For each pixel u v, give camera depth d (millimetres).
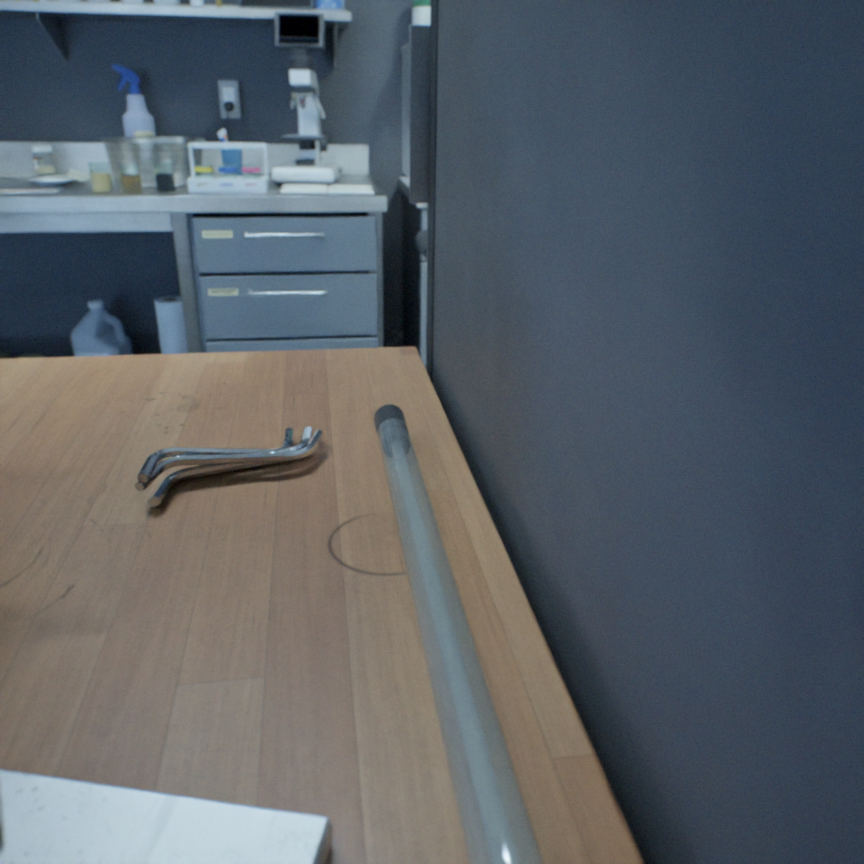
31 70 2305
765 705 217
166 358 791
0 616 400
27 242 2497
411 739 328
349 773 311
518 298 459
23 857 259
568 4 349
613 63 302
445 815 294
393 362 791
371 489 536
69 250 2526
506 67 460
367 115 2497
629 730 319
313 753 320
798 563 199
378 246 2090
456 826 289
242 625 397
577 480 369
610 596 333
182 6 2086
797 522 199
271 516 499
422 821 291
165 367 765
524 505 469
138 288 2609
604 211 318
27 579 431
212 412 660
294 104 2221
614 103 303
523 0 419
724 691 240
